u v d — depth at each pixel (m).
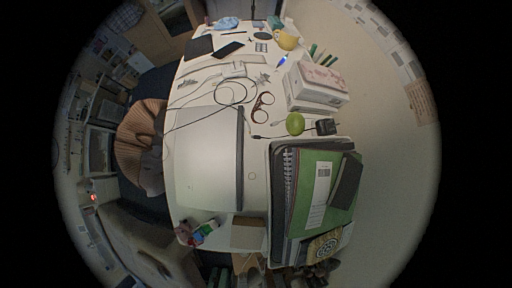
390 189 0.087
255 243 0.228
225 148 0.270
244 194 0.284
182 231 0.250
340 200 0.141
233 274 0.798
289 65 0.302
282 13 0.338
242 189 0.285
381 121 0.116
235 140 0.271
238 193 0.267
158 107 0.323
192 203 0.264
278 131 0.291
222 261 0.972
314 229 0.153
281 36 0.243
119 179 1.003
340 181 0.142
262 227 0.231
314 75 0.173
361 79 0.140
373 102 0.128
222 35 0.310
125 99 1.039
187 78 0.298
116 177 0.979
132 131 0.259
